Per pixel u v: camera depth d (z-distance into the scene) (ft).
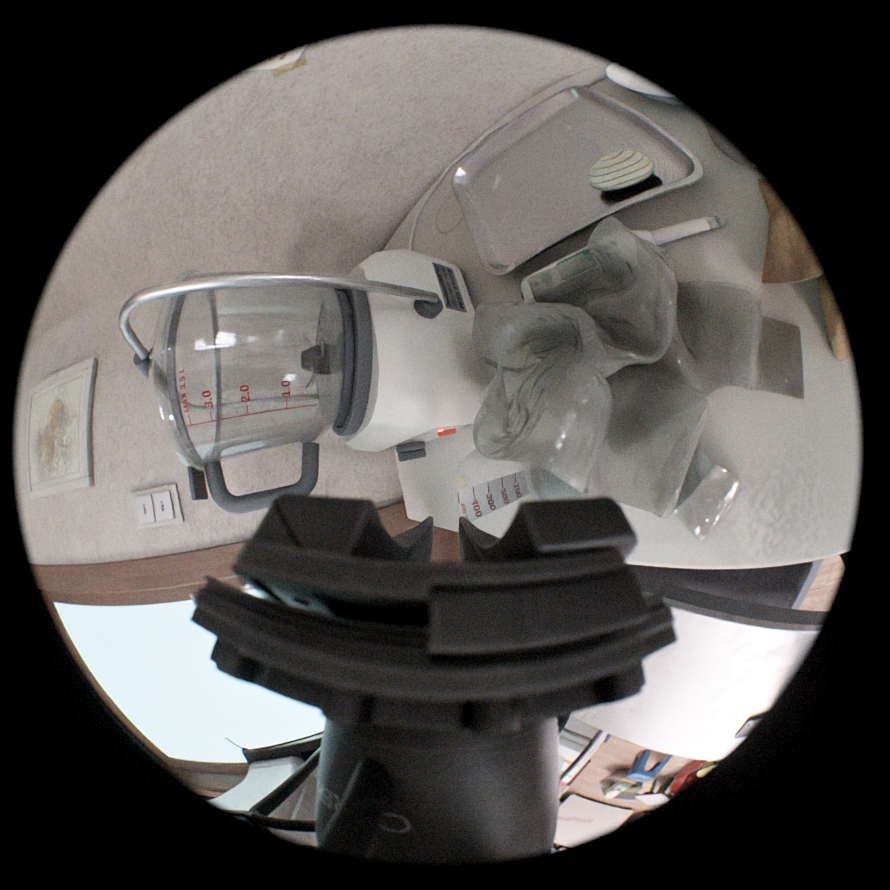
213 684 0.907
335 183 0.804
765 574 0.523
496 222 0.711
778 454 0.197
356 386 0.701
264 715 1.061
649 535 0.509
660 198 0.255
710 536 0.358
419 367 0.673
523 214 0.614
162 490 0.872
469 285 0.905
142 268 0.555
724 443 0.330
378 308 0.662
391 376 0.661
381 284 0.553
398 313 0.672
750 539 0.253
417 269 0.728
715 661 0.304
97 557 0.428
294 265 1.385
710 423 0.358
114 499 0.631
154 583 0.704
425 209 1.013
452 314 0.775
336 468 1.574
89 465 0.483
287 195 0.764
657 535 0.489
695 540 0.394
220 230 0.756
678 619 0.526
